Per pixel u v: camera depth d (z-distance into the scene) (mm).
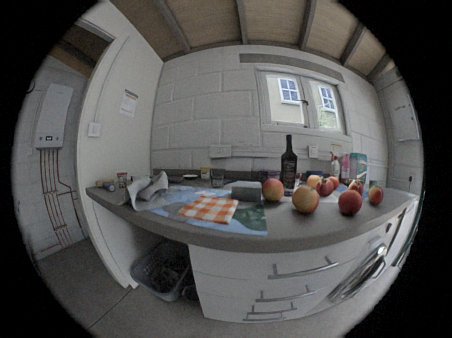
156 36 527
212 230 206
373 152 448
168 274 646
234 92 755
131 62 497
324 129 663
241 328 262
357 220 132
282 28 398
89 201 397
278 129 712
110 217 492
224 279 238
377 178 440
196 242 201
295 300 193
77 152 318
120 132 622
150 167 985
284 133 710
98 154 469
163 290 518
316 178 432
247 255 216
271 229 199
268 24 403
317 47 426
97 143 452
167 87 871
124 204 280
